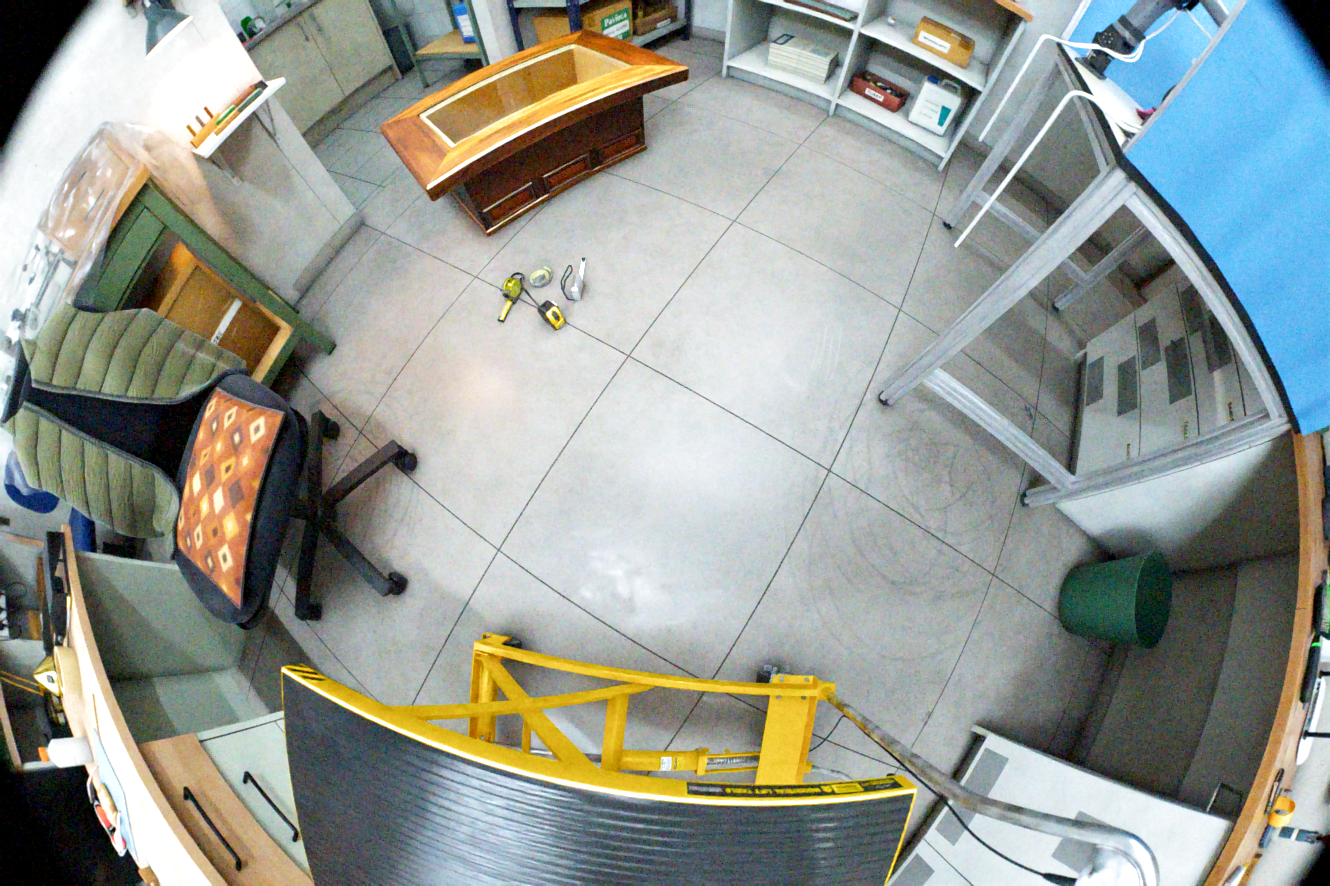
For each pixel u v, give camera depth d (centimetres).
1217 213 16.2
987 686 88.3
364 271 116.7
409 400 104.4
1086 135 97.4
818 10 99.8
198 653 60.8
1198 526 57.2
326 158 140.0
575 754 42.8
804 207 125.8
